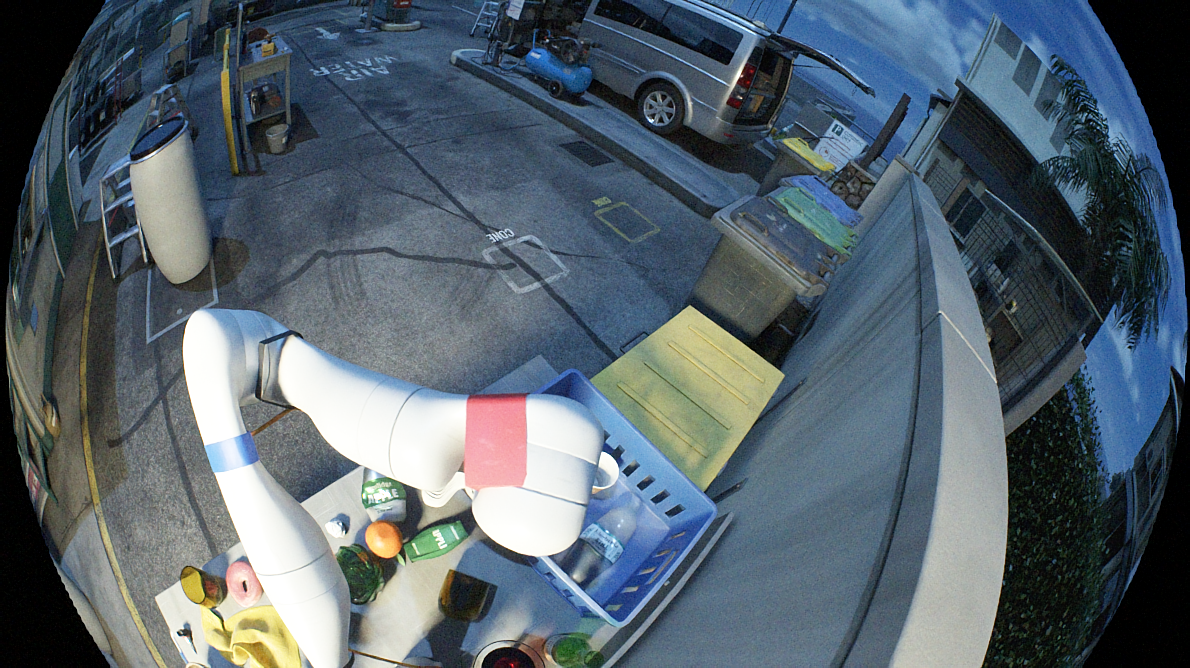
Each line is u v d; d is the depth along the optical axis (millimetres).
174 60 2945
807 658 242
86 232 1099
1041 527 1222
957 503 262
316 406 244
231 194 2055
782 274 1521
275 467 1270
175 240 1296
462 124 3502
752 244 1552
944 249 942
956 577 204
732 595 488
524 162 3315
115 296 1167
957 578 203
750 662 303
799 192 2110
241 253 1817
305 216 2172
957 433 333
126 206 1252
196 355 219
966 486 282
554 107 4100
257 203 2096
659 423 1148
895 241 1486
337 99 3315
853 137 5951
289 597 220
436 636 535
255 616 399
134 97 2476
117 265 1263
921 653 153
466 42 5771
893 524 308
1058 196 4447
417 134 3171
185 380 1251
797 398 1212
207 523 957
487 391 895
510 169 3175
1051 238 5191
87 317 924
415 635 522
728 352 1422
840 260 1797
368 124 3099
